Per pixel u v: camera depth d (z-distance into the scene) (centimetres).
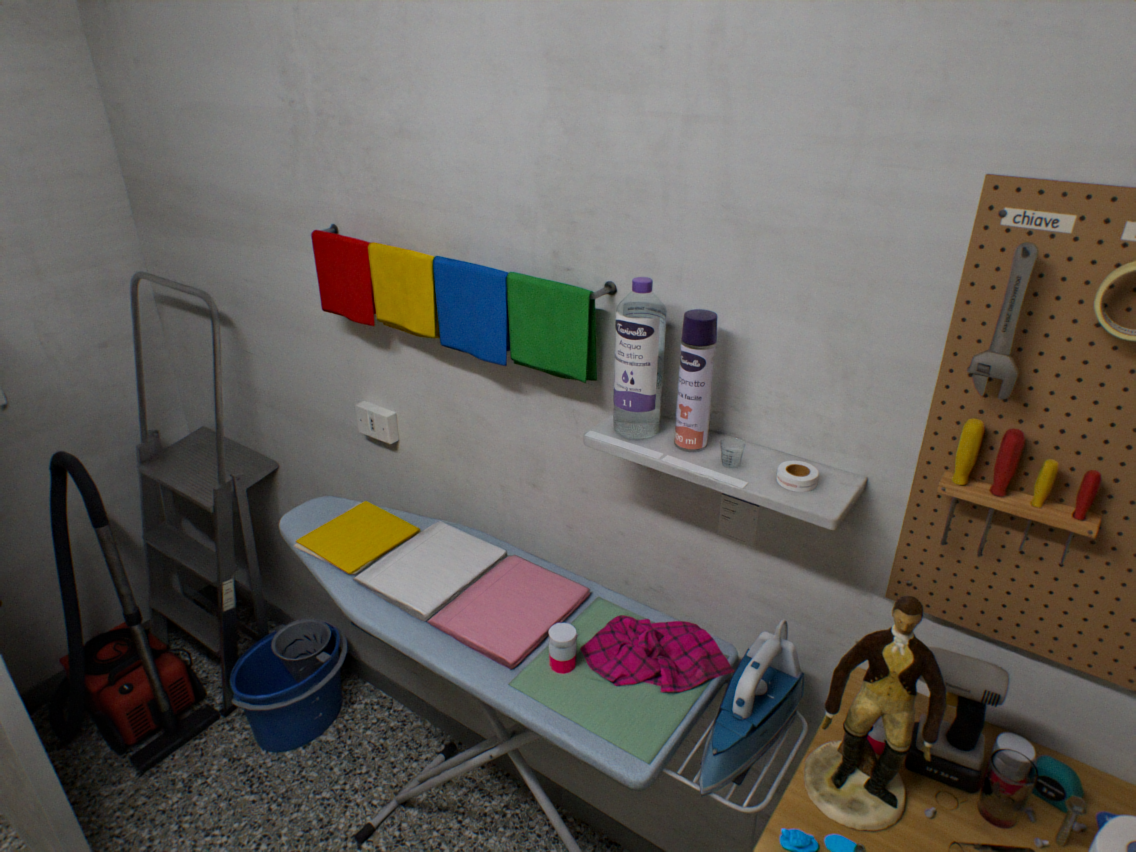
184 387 258.3
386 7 147.3
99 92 218.3
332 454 219.6
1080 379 101.1
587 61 127.2
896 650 103.6
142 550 266.9
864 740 115.9
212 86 187.7
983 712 113.9
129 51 202.6
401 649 153.8
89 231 225.9
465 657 149.6
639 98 124.4
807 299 120.9
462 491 190.9
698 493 148.2
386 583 166.5
